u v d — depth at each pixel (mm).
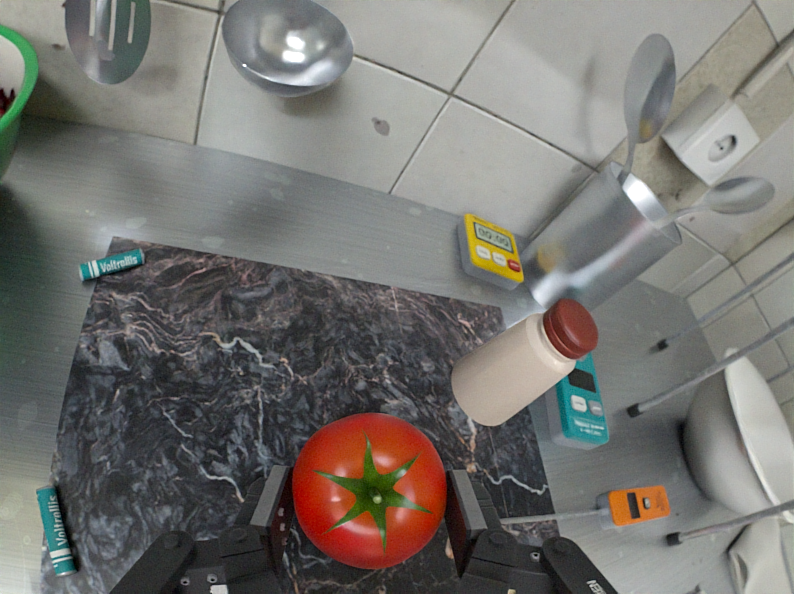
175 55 246
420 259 371
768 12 244
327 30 232
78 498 150
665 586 295
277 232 307
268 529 106
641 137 272
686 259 600
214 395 217
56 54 211
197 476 188
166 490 176
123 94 259
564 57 298
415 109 330
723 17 256
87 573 134
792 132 371
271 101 300
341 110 320
